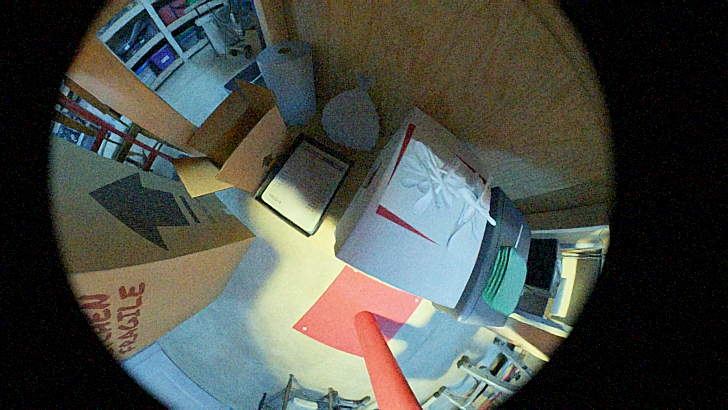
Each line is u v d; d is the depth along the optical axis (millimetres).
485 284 167
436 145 247
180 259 174
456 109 285
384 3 163
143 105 120
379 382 116
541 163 140
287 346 388
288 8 252
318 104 608
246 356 321
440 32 157
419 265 187
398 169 228
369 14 204
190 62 1124
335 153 497
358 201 346
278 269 532
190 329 312
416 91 331
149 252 110
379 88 405
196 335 305
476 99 219
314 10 242
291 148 501
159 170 627
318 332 424
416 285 176
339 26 268
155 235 149
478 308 147
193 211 344
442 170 205
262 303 468
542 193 166
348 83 459
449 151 246
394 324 438
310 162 506
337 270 545
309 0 213
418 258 191
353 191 495
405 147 248
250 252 545
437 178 197
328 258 561
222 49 932
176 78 1009
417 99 352
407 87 339
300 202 462
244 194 626
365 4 183
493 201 252
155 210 192
